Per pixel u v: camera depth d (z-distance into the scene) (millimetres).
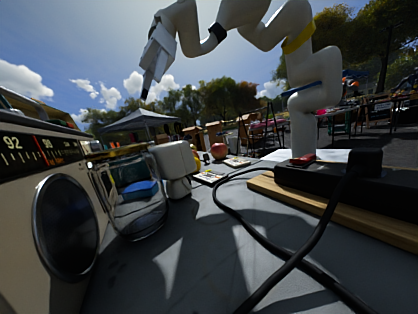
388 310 84
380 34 18465
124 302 118
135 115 7323
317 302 94
